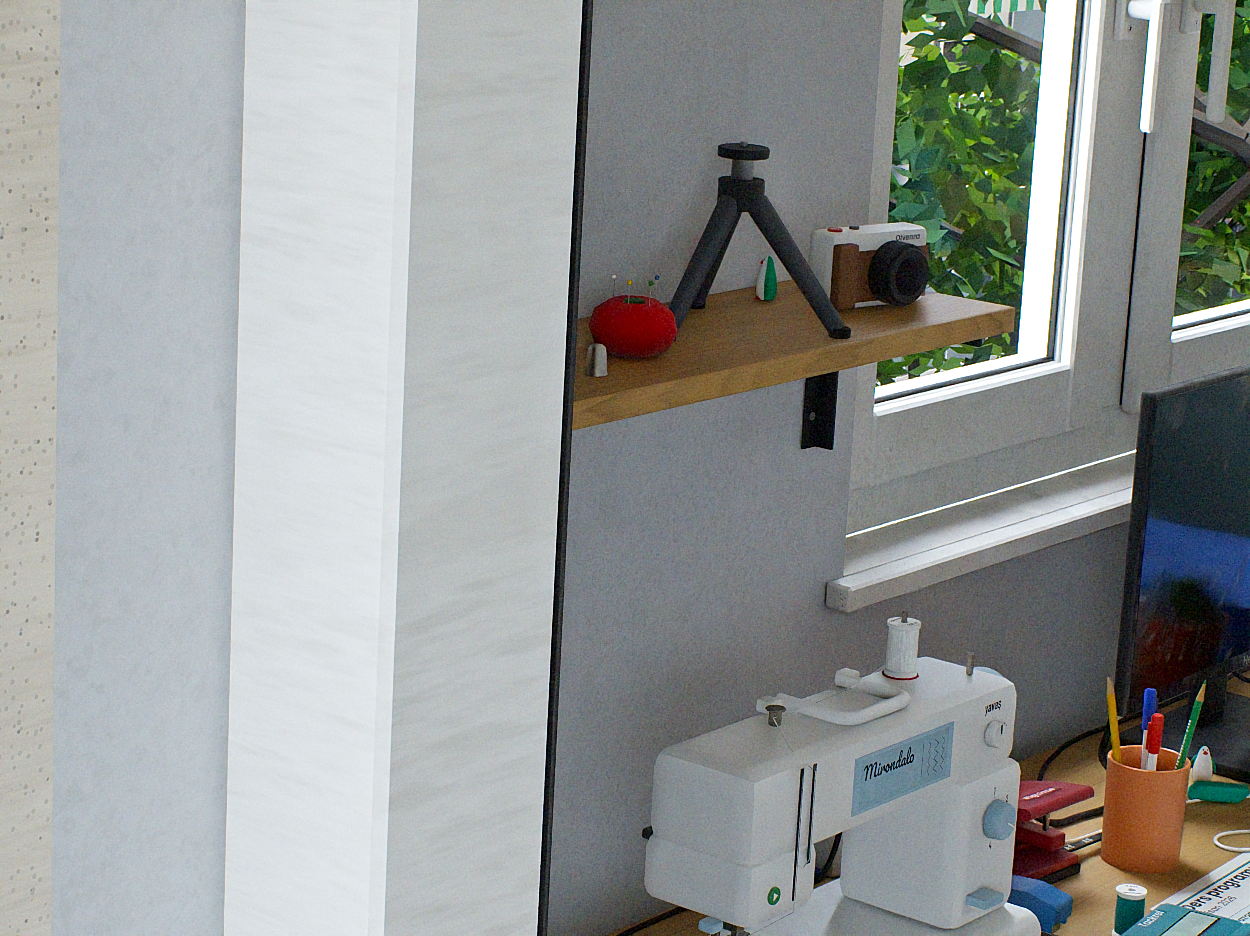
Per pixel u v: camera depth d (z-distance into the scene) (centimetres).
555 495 86.6
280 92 81.7
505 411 84.3
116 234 80.3
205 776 86.6
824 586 295.1
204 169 82.3
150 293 81.7
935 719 247.3
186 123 81.5
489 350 83.3
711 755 233.4
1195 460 308.6
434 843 85.3
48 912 83.0
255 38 81.9
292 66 81.2
